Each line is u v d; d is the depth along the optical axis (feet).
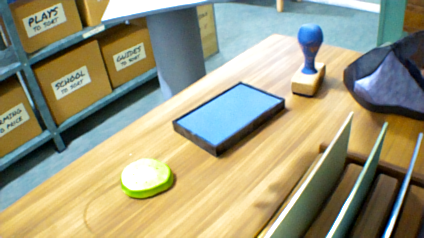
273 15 9.240
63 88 4.876
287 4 10.034
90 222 0.873
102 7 4.950
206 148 1.059
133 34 5.667
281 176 0.941
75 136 5.375
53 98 4.794
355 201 0.573
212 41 7.142
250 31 8.345
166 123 1.234
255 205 0.866
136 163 1.018
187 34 2.909
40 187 1.011
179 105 1.328
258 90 1.276
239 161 1.017
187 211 0.877
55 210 0.920
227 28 8.718
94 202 0.937
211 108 1.210
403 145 0.969
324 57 1.535
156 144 1.136
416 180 0.691
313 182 0.587
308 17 8.837
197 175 0.988
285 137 1.084
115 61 5.567
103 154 1.123
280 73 1.449
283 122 1.153
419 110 1.030
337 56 1.531
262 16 9.257
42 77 4.545
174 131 1.186
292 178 0.929
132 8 2.526
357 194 0.563
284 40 1.753
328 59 1.514
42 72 4.524
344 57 1.515
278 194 0.887
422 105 1.030
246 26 8.689
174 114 1.278
